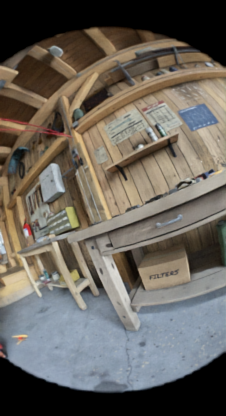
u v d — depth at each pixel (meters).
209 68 0.416
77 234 0.672
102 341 0.573
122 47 0.853
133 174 1.261
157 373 0.172
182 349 0.283
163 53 0.546
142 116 1.138
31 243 1.866
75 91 1.528
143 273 0.780
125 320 0.639
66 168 1.675
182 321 0.519
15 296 1.505
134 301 0.692
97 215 1.300
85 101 1.379
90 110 1.292
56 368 0.254
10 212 2.724
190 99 0.838
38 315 1.029
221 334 0.210
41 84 1.300
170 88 0.910
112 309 1.000
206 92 0.698
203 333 0.313
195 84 0.730
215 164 0.872
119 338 0.576
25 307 1.237
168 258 0.743
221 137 0.776
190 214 0.447
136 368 0.257
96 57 1.068
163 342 0.410
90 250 0.703
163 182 1.132
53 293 1.720
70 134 1.420
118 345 0.503
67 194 1.690
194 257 0.889
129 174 1.281
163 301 0.574
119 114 1.254
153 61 0.745
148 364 0.266
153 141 1.029
